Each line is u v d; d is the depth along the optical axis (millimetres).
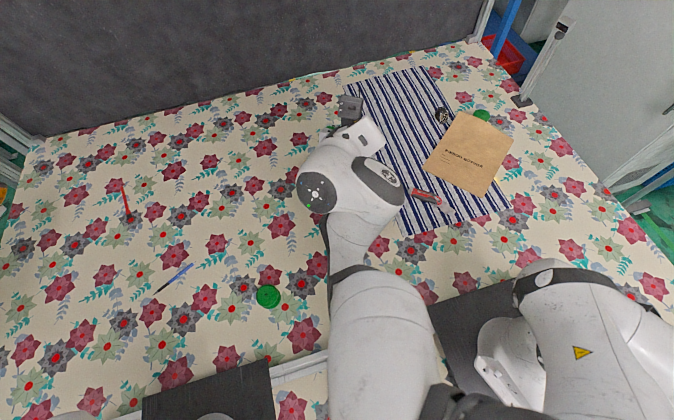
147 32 1003
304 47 1201
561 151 1047
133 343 808
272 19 1079
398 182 505
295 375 718
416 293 334
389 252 898
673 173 1230
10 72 982
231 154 1109
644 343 373
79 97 1102
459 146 1067
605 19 1241
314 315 821
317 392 734
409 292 324
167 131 1181
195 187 1045
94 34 958
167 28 1001
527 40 2275
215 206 1004
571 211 935
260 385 706
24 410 744
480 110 1087
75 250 950
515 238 901
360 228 508
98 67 1049
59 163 1127
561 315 392
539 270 440
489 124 1066
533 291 428
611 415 280
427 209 957
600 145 1405
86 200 1040
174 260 918
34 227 997
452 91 1215
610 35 1238
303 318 819
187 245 940
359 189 467
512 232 911
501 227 920
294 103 1224
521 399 635
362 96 1219
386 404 238
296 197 1007
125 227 981
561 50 1467
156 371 773
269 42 1139
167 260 919
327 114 1185
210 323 824
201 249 931
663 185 1704
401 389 245
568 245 883
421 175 1021
